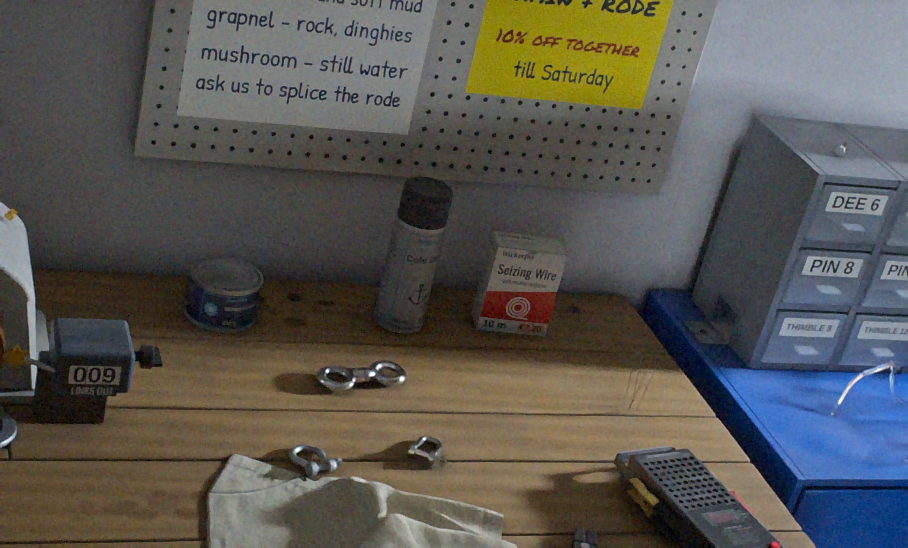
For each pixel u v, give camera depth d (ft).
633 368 6.698
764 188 6.805
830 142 6.811
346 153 6.460
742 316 6.922
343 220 6.716
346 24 6.164
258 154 6.342
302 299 6.601
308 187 6.583
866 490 6.249
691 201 7.216
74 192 6.279
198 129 6.208
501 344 6.633
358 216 6.728
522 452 5.908
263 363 6.070
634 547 5.514
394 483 5.543
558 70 6.555
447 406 6.085
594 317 7.051
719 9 6.733
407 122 6.468
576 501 5.695
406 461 5.701
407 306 6.457
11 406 5.465
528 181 6.795
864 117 7.264
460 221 6.896
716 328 7.117
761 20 6.825
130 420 5.531
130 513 5.066
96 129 6.169
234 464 5.420
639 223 7.192
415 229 6.292
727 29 6.797
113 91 6.109
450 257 6.978
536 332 6.755
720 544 5.402
